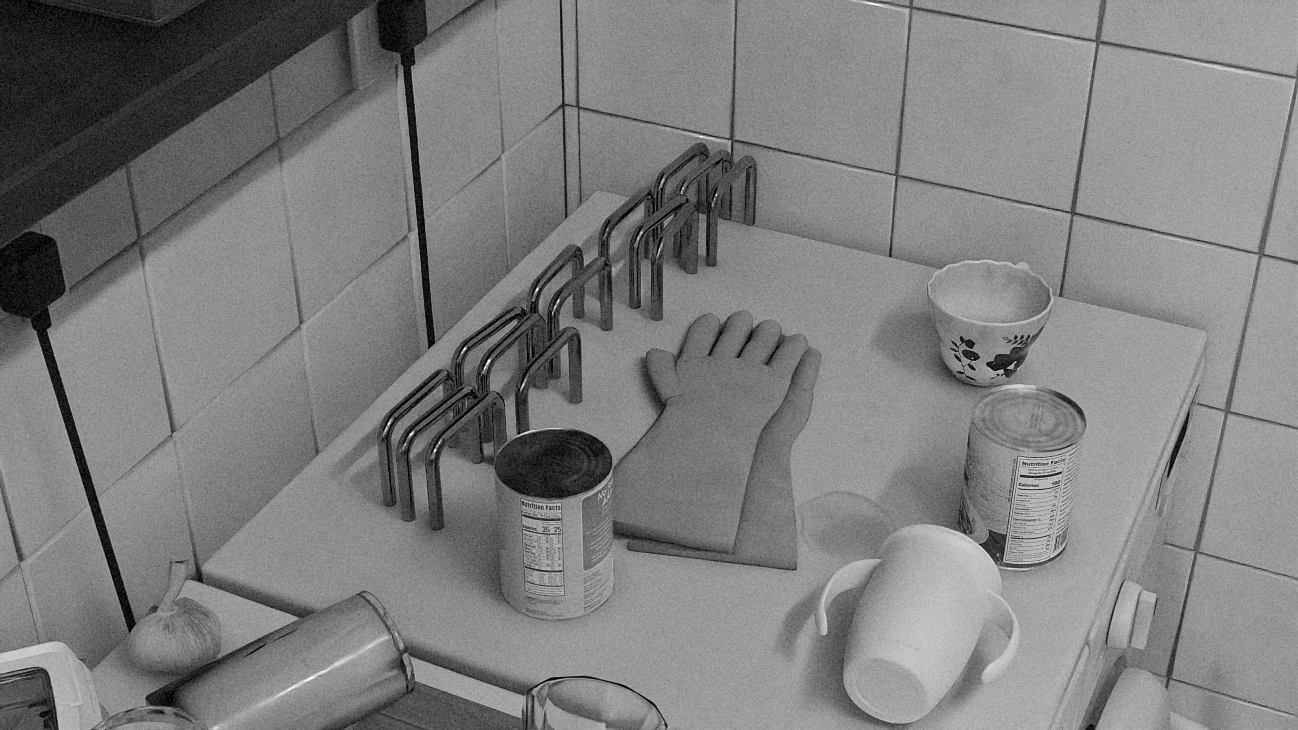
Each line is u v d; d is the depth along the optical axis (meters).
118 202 1.132
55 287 1.037
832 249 1.590
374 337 1.463
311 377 1.390
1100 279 1.522
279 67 1.253
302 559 1.242
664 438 1.332
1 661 0.976
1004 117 1.485
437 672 1.150
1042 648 1.168
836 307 1.511
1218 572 1.618
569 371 1.382
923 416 1.382
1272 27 1.351
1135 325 1.488
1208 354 1.513
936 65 1.488
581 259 1.467
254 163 1.255
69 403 1.136
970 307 1.441
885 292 1.531
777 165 1.605
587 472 1.157
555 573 1.168
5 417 1.084
